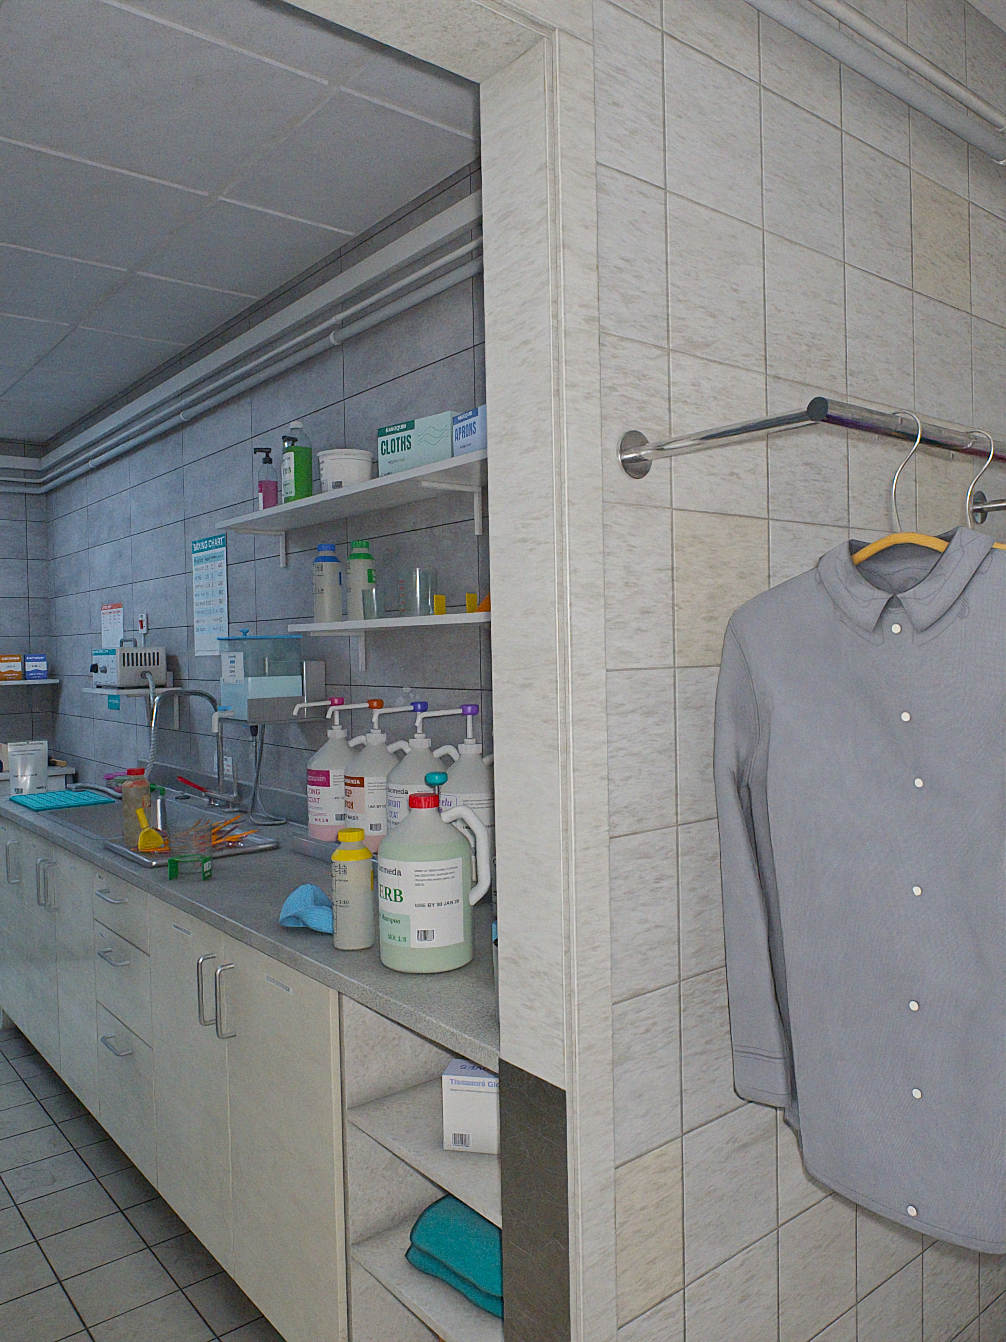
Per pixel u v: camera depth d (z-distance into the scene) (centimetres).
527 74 113.8
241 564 333.1
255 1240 196.8
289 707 283.0
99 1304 216.3
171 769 383.3
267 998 188.8
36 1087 326.9
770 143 137.6
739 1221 134.0
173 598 382.3
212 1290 220.7
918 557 107.7
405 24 108.7
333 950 175.2
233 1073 202.5
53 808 340.2
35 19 172.2
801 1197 143.0
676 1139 125.9
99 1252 235.4
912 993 107.0
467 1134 154.9
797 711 116.3
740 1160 134.1
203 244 270.9
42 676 508.0
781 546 139.2
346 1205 171.3
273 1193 189.5
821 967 114.1
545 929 115.7
